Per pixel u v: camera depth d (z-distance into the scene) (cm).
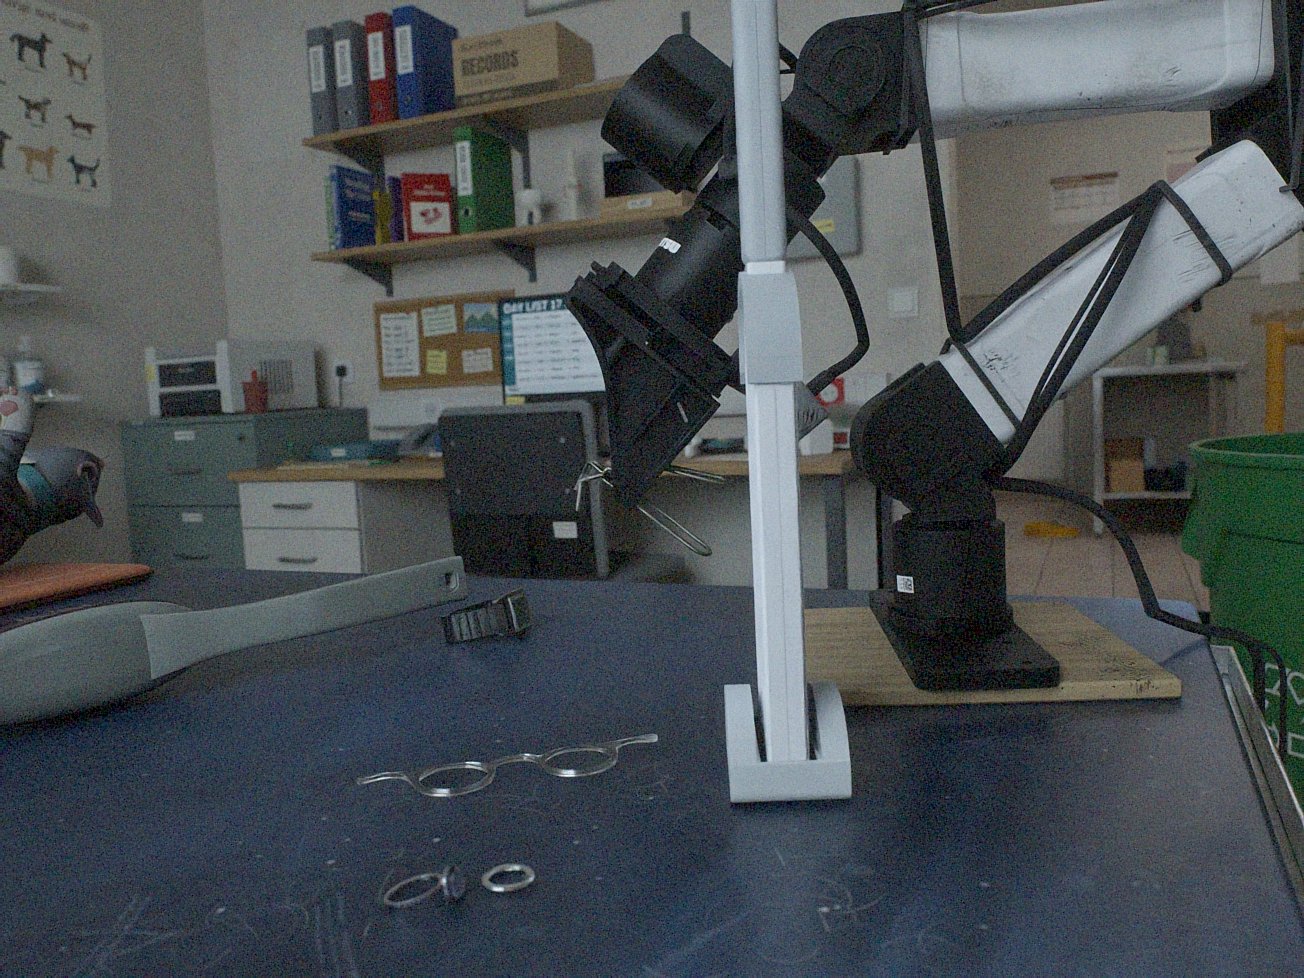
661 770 44.3
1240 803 37.8
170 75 358.7
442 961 30.0
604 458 273.9
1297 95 51.1
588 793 42.1
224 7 367.6
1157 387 675.3
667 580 312.7
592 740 48.5
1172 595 408.8
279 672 63.5
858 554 288.6
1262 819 36.4
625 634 69.0
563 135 320.2
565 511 245.4
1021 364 55.3
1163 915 30.4
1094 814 37.6
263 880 35.7
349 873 35.9
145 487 333.7
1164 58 53.4
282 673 63.2
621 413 57.2
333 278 361.1
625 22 308.2
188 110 365.9
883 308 287.4
